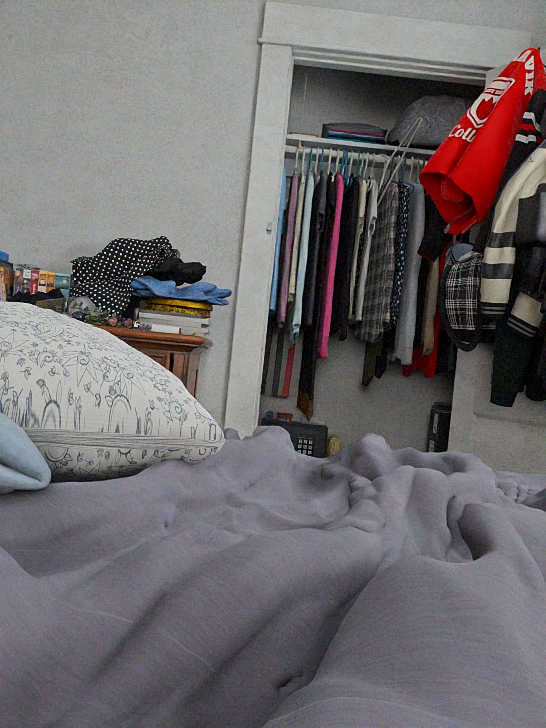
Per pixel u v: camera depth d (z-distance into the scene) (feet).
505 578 1.007
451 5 9.247
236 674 1.109
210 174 9.176
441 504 2.253
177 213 9.169
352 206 9.750
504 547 1.130
